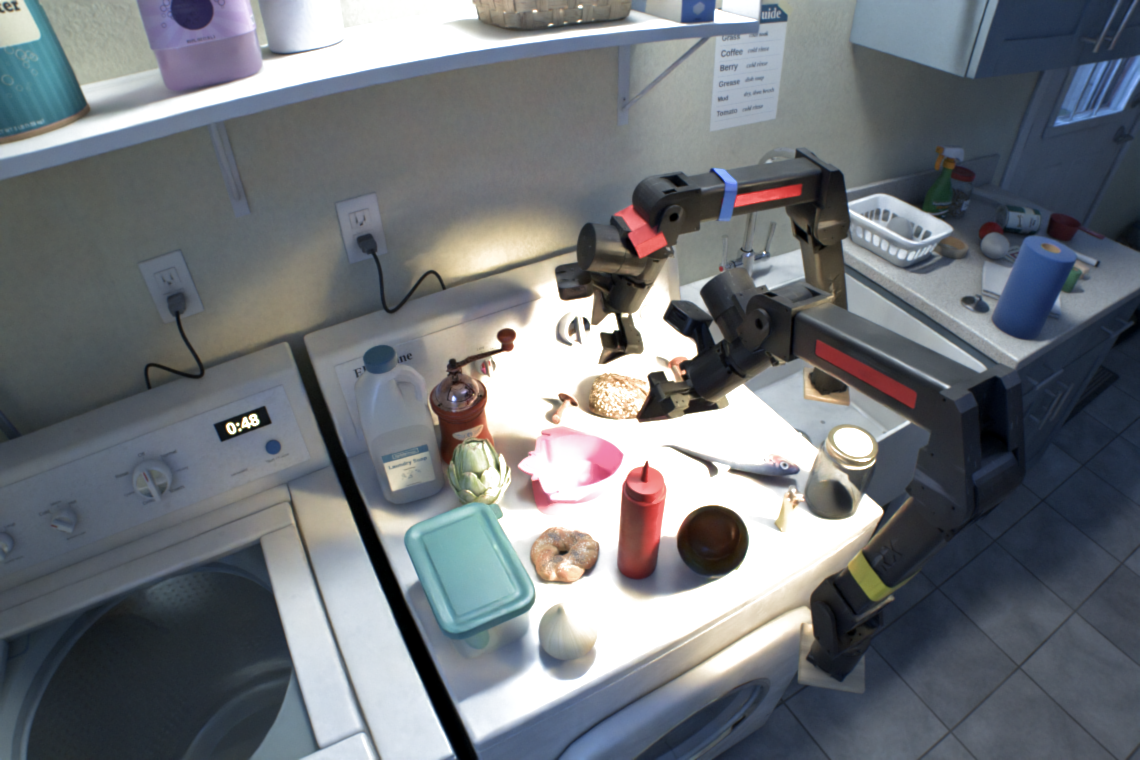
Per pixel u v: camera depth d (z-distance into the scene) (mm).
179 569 873
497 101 1021
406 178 1027
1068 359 1512
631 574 862
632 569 853
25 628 789
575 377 1187
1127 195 2709
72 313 866
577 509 958
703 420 1097
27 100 526
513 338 936
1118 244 1616
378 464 905
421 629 819
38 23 522
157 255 889
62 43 675
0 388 867
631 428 1086
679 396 758
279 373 947
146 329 945
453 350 1065
